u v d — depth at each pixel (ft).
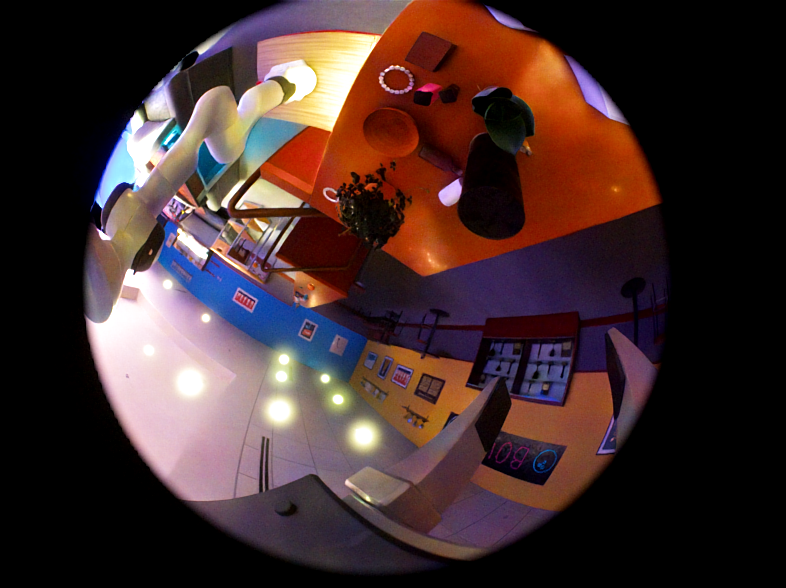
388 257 10.829
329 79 1.182
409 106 0.922
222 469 2.323
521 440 5.975
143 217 0.436
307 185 2.314
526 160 0.864
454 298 11.926
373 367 25.161
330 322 29.378
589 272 4.220
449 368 14.603
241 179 6.764
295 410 10.788
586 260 3.993
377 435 12.213
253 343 21.447
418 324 21.903
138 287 6.638
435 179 1.440
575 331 5.972
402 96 0.862
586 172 0.571
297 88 1.138
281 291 22.878
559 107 0.363
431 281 11.225
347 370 29.187
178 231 18.865
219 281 22.848
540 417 5.992
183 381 5.932
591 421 2.816
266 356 19.708
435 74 0.627
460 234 1.904
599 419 2.378
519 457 5.223
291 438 7.103
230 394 7.544
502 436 7.203
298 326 27.275
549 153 0.697
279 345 25.597
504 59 0.309
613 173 0.357
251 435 5.417
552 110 0.421
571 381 5.520
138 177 6.299
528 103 0.499
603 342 4.550
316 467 5.549
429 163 1.320
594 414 2.906
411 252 2.645
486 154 0.752
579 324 6.417
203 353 9.492
